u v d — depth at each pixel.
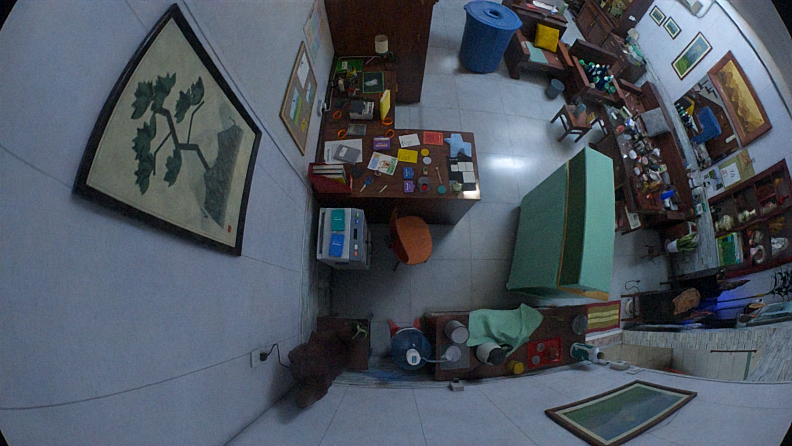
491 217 2.741
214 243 0.752
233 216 0.888
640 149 2.414
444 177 2.025
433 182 2.014
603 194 1.504
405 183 1.989
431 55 3.283
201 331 0.668
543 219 2.056
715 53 1.086
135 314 0.411
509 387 1.400
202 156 0.676
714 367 1.386
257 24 0.850
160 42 0.384
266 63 1.021
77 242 0.260
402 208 2.240
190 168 0.625
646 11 2.057
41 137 0.141
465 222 2.725
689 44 1.503
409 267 2.614
